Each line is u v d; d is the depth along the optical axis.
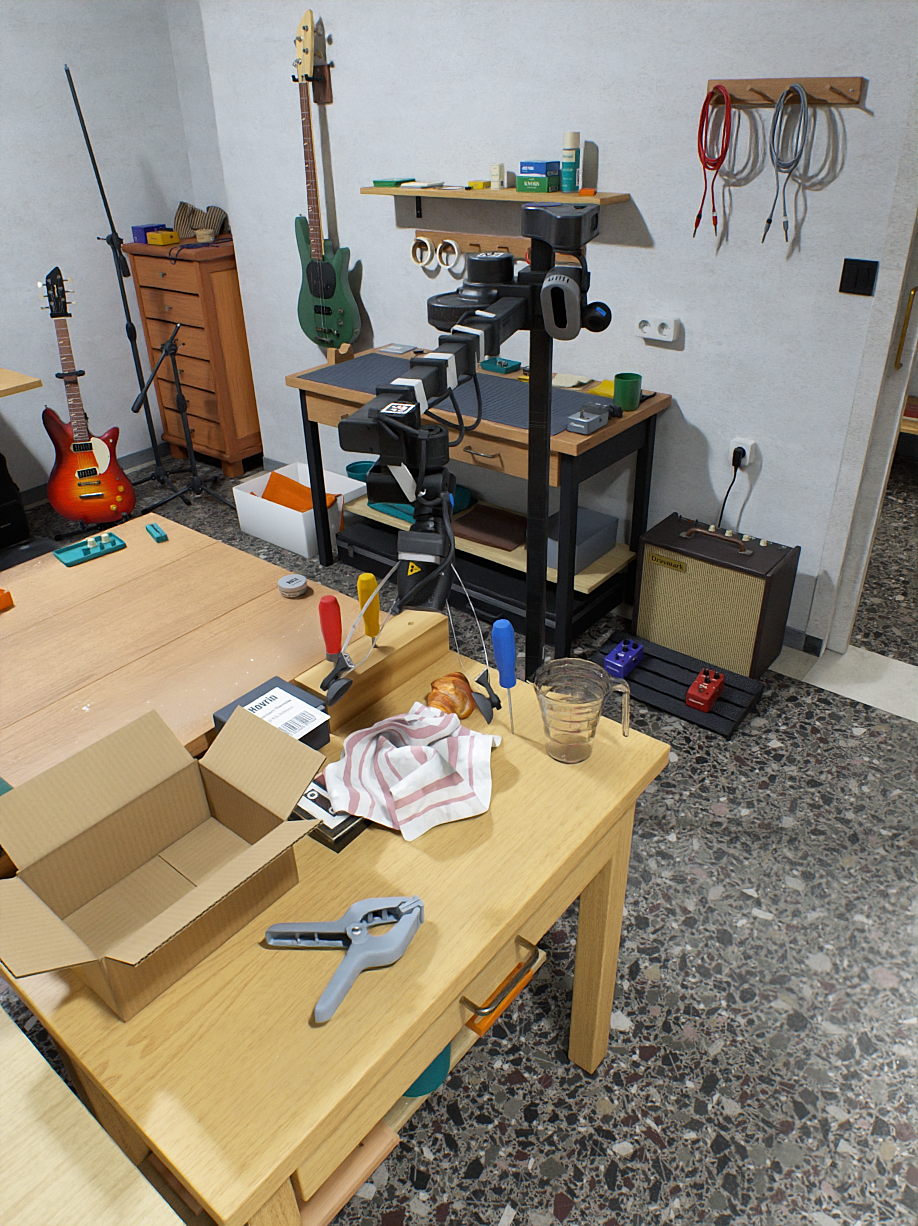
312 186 3.157
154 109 3.871
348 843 1.090
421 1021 0.889
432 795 1.099
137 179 3.917
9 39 3.325
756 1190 1.404
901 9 1.911
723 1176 1.426
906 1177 1.408
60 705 1.329
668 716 2.504
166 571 1.702
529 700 1.339
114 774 1.029
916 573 3.184
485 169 2.787
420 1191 1.423
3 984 1.789
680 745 2.392
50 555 1.780
